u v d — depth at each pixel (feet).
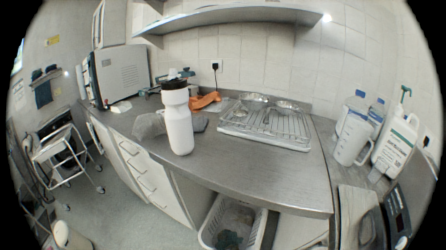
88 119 3.822
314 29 1.547
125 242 2.022
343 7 1.024
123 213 2.802
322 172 1.000
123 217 2.685
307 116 2.108
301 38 1.736
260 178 1.008
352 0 0.814
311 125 1.814
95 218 2.227
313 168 1.059
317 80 1.938
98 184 3.420
